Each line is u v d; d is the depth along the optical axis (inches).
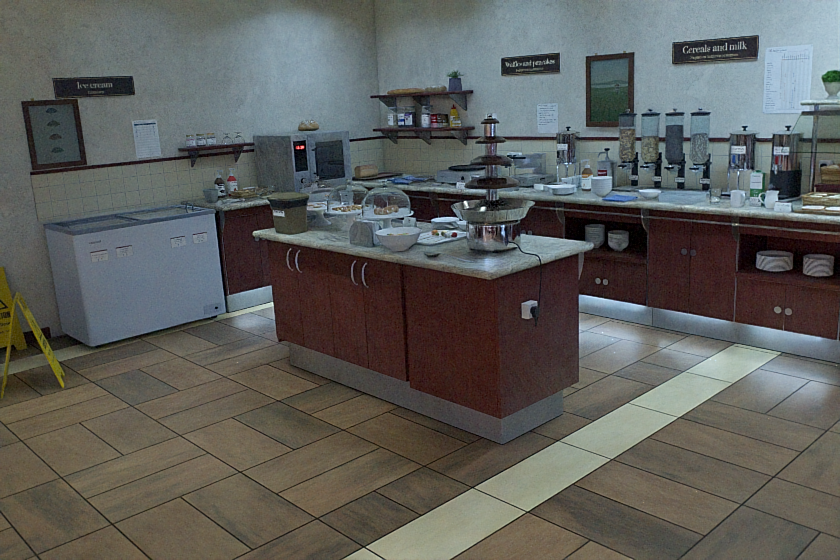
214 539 120.56
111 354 214.92
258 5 266.48
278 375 191.48
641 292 210.13
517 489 130.82
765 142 201.60
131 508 131.22
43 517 129.67
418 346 156.45
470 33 267.62
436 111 287.19
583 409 161.64
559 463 139.04
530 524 120.07
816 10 186.45
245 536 120.96
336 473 139.84
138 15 238.82
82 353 217.18
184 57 250.93
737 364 182.06
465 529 119.69
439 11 276.04
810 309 177.93
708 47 207.30
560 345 152.95
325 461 144.71
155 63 244.65
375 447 149.39
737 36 201.56
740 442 143.08
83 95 230.52
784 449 139.41
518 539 116.24
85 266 213.01
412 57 290.64
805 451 138.21
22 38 217.37
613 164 229.85
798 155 188.83
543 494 128.74
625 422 154.33
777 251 190.45
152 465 146.71
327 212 179.99
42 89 222.90
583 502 125.56
